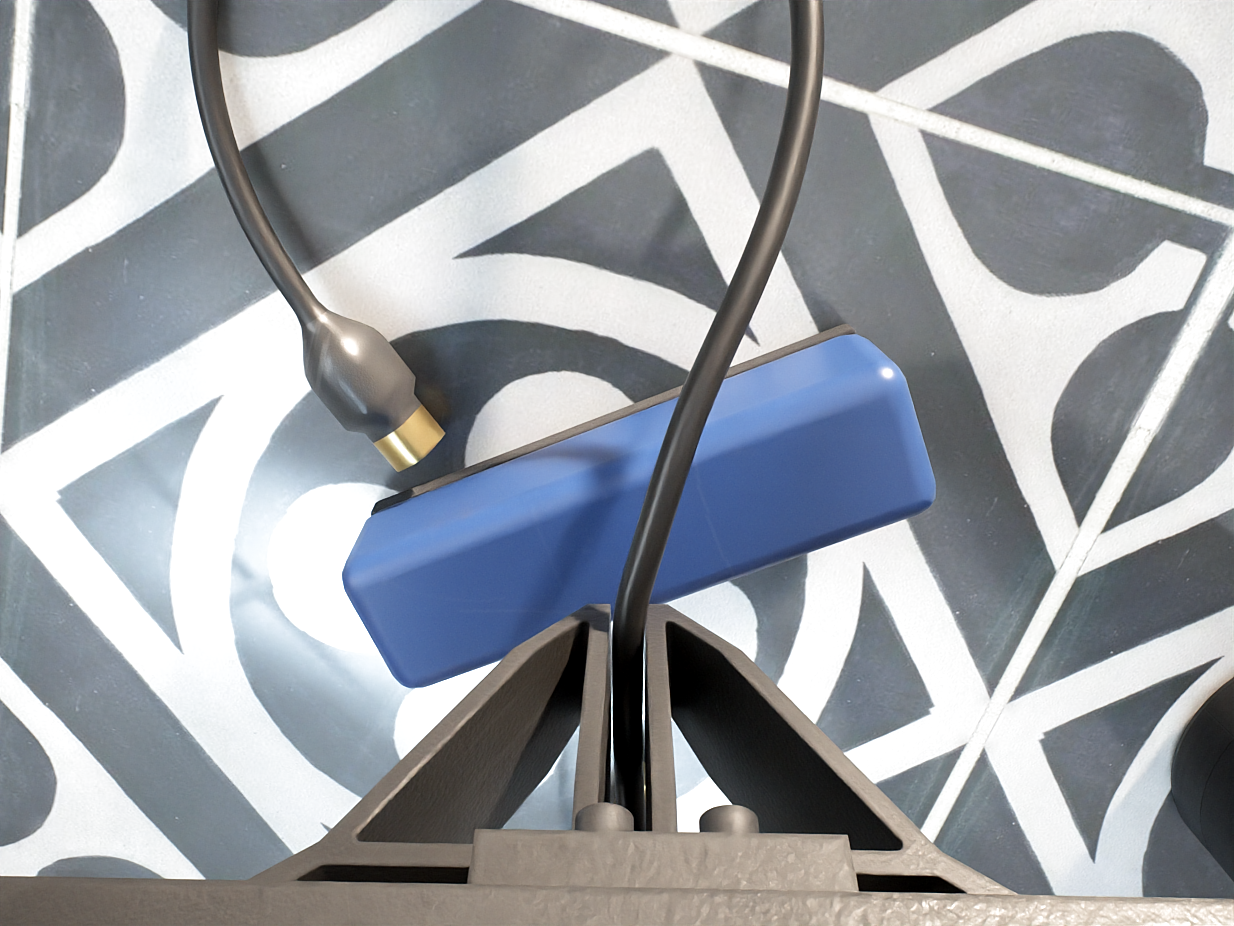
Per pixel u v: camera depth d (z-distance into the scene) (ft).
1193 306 0.486
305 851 0.291
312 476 0.516
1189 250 0.476
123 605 0.545
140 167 0.456
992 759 0.591
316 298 0.460
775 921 0.165
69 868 0.616
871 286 0.481
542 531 0.431
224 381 0.496
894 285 0.481
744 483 0.423
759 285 0.351
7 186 0.459
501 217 0.466
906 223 0.469
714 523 0.430
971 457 0.516
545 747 0.390
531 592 0.442
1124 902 0.166
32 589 0.540
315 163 0.456
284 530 0.528
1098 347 0.494
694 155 0.457
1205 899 0.166
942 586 0.545
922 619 0.553
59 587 0.540
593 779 0.271
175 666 0.560
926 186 0.463
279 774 0.590
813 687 0.570
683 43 0.438
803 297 0.483
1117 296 0.484
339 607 0.547
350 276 0.476
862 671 0.566
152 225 0.466
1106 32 0.438
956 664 0.565
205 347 0.489
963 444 0.513
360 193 0.462
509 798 0.378
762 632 0.555
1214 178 0.463
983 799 0.602
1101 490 0.524
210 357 0.491
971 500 0.525
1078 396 0.504
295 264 0.474
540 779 0.397
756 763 0.355
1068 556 0.539
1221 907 0.164
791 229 0.470
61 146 0.452
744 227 0.469
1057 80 0.446
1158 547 0.537
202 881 0.173
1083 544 0.536
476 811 0.358
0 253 0.471
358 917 0.167
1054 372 0.499
